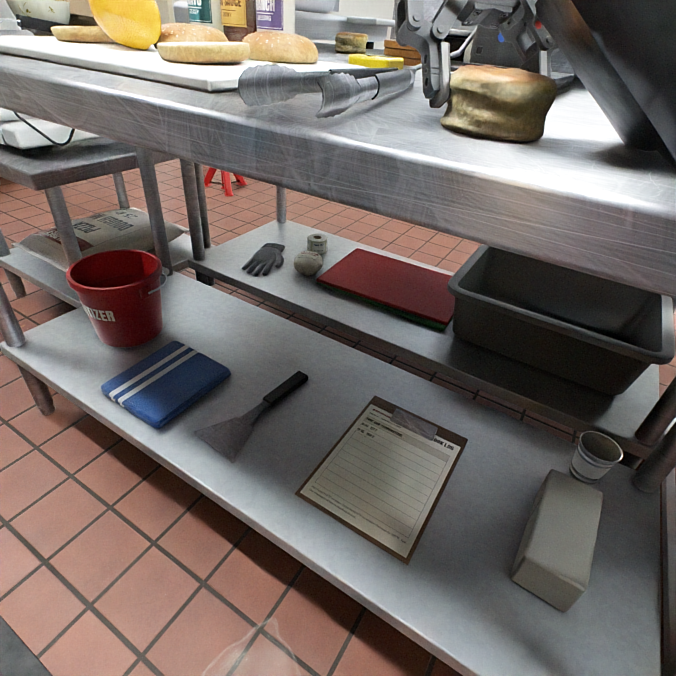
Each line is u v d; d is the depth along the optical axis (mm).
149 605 852
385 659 806
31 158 1178
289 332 1201
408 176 268
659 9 223
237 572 914
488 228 257
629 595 689
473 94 294
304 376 1032
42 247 1490
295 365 1088
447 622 639
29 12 755
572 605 642
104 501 1023
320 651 810
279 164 316
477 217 258
